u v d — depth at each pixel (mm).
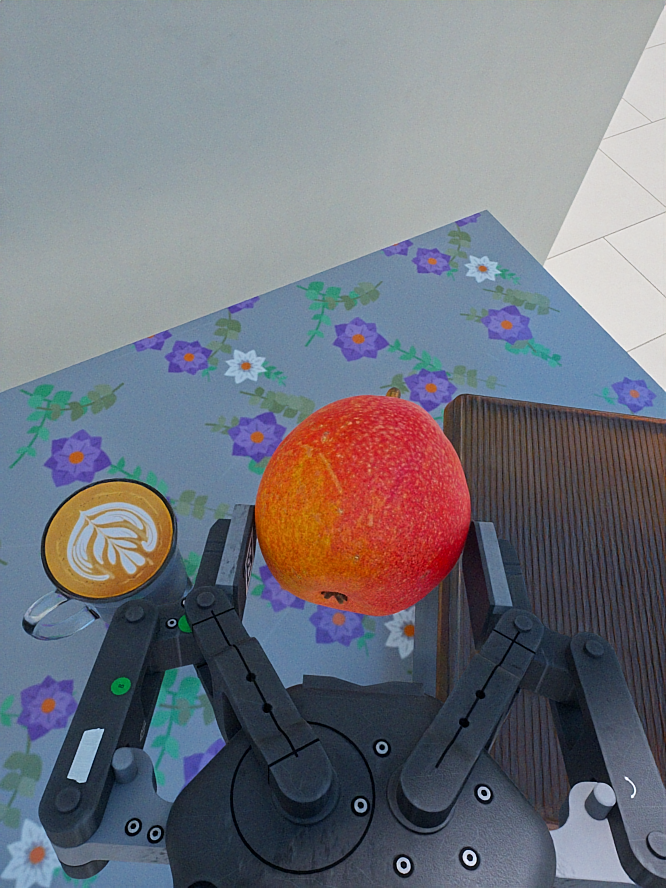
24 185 634
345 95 737
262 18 621
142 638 168
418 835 135
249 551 205
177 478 552
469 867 131
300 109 722
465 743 145
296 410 594
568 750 170
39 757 438
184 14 583
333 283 679
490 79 828
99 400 587
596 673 168
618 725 157
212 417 585
